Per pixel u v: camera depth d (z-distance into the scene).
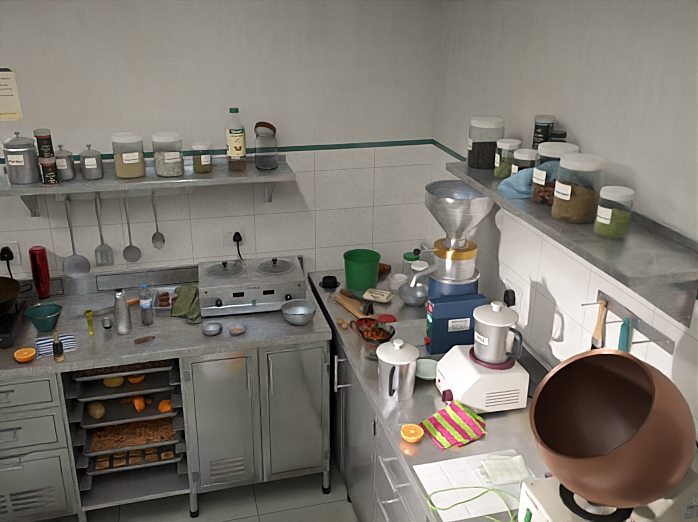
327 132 3.271
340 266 3.540
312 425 3.071
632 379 1.742
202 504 3.207
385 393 2.436
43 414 2.735
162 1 2.899
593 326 2.215
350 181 3.383
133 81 2.982
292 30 3.066
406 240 3.579
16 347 2.773
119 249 3.226
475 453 2.170
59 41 2.860
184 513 3.155
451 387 2.350
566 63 2.250
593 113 2.131
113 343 2.802
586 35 2.136
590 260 1.743
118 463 3.069
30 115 2.934
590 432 1.798
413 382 2.436
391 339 2.778
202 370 2.837
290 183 3.311
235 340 2.825
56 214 3.100
